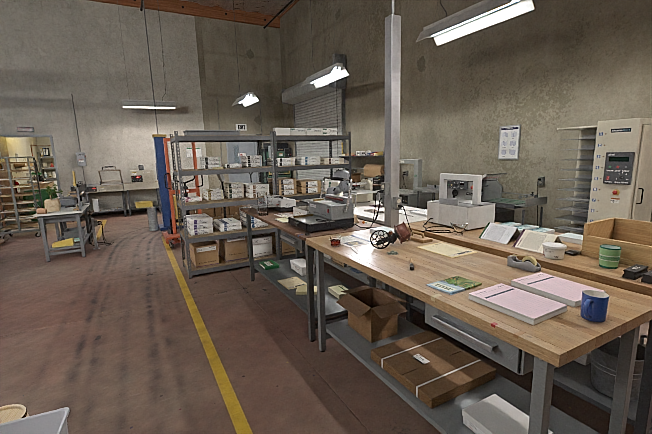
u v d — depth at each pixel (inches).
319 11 359.33
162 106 361.08
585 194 157.80
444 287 64.37
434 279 69.14
